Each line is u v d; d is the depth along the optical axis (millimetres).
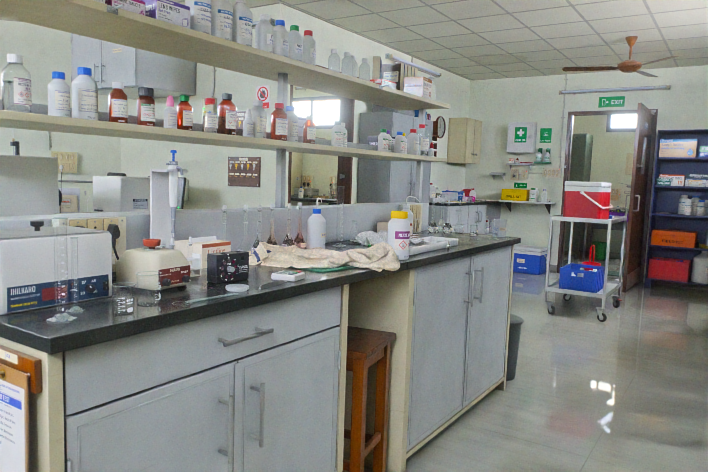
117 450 1193
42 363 1057
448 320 2551
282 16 4844
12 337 1089
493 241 2934
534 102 7719
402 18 5142
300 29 5048
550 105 7609
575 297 6060
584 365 3787
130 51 4869
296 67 2221
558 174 7554
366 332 2197
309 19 5138
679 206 6750
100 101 5985
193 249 1819
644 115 6411
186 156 5546
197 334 1346
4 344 1128
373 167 5858
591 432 2764
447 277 2502
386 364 2179
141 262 1426
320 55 5312
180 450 1334
